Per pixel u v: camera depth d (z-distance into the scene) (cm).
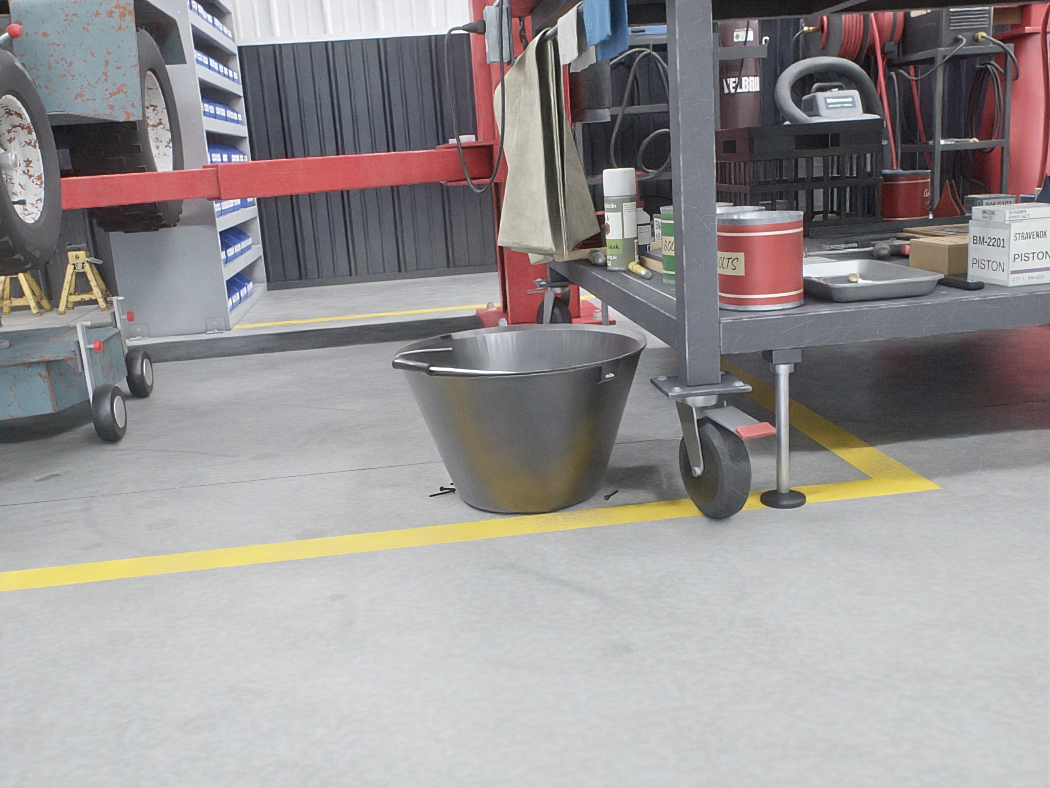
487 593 129.6
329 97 457.3
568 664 110.3
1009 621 113.0
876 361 243.1
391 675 110.6
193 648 120.2
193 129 343.4
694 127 138.3
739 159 250.8
